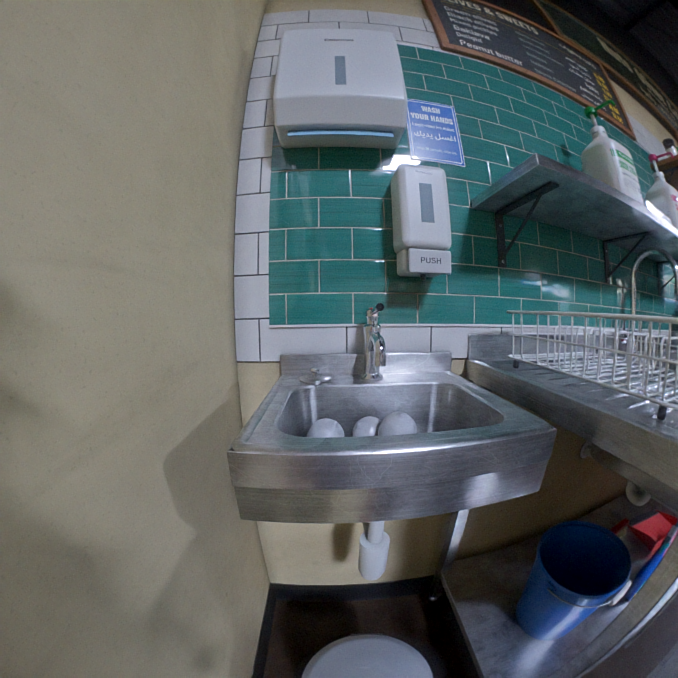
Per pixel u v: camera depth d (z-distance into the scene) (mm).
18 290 108
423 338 613
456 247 587
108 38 94
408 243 498
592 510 721
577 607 248
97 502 169
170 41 183
